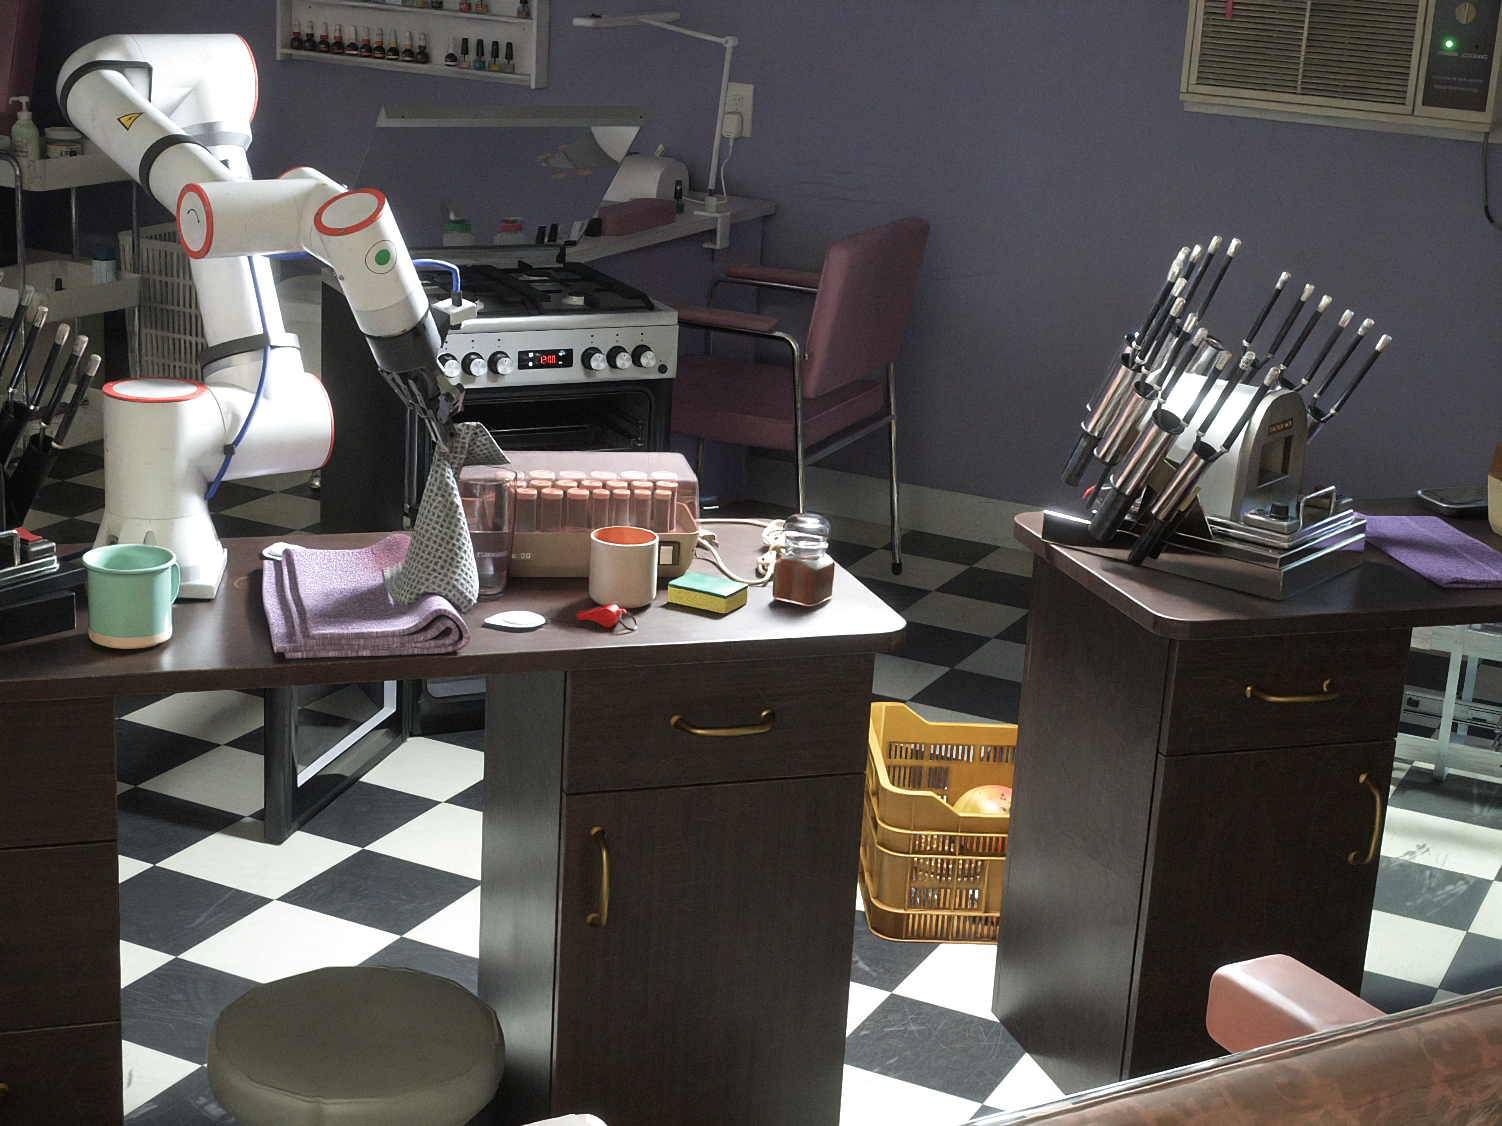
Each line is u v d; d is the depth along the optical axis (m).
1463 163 5.207
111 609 2.588
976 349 5.808
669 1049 2.933
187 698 4.583
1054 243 5.658
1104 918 3.186
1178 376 2.988
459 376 4.281
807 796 2.891
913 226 5.245
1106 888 3.177
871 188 5.830
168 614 2.628
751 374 5.440
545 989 2.914
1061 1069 3.328
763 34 5.860
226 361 2.834
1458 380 5.320
